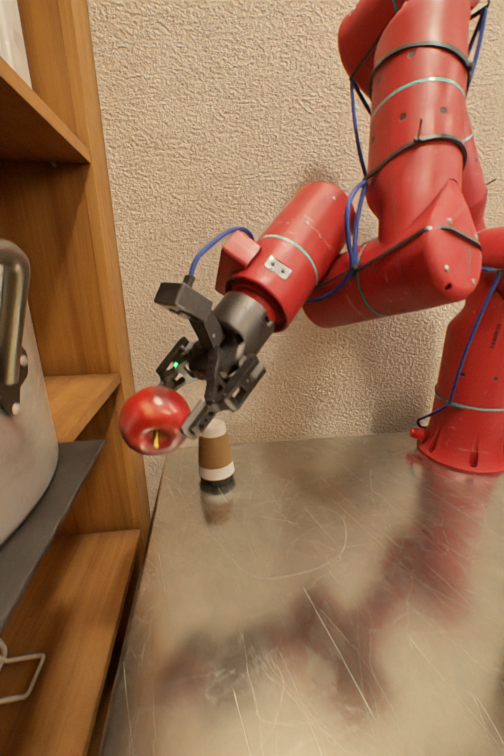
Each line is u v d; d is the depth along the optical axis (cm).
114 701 28.3
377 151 38.1
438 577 39.4
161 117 60.7
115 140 60.9
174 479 58.9
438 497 53.4
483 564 41.0
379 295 37.9
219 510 51.0
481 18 40.0
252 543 44.7
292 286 37.6
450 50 34.9
